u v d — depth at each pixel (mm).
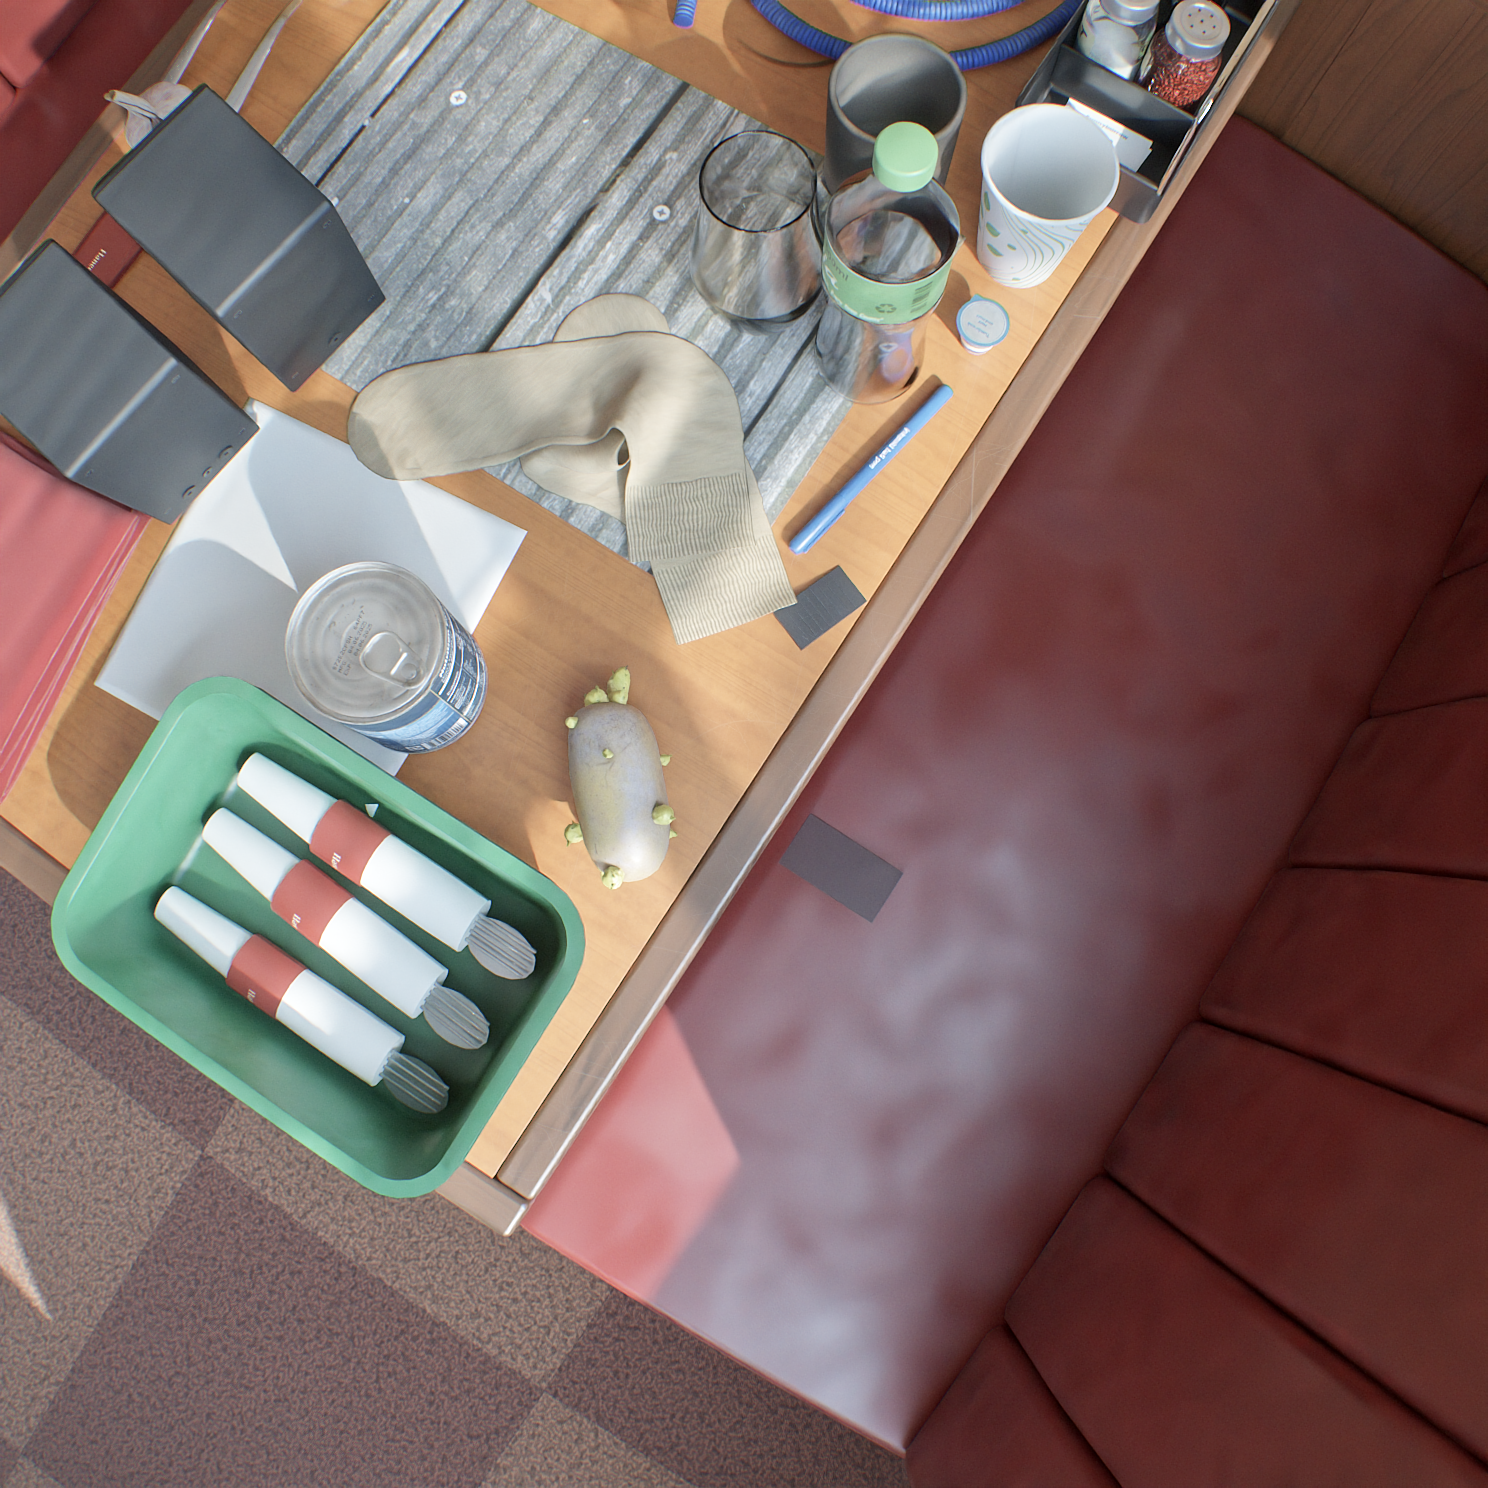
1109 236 809
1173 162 727
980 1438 901
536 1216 1029
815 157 815
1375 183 1111
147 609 791
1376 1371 602
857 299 649
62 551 764
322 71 833
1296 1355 659
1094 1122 1044
